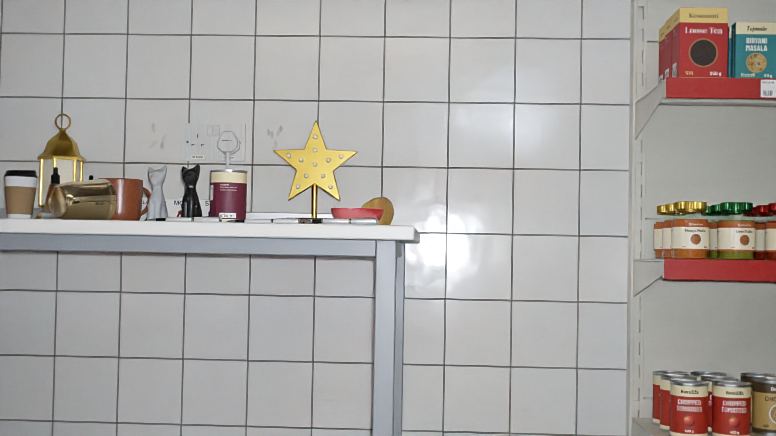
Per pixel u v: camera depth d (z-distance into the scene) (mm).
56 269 2442
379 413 1832
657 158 2363
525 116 2405
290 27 2436
